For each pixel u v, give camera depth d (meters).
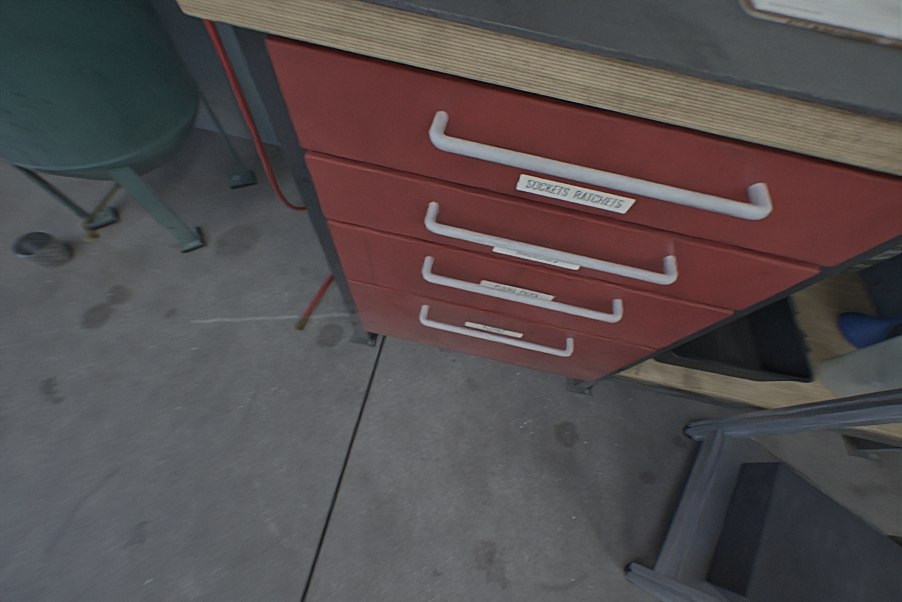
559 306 0.531
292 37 0.286
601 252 0.458
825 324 1.044
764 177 0.319
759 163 0.308
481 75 0.282
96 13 0.674
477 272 0.562
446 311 0.720
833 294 1.101
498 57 0.268
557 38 0.246
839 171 0.301
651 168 0.334
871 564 0.697
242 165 1.246
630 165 0.336
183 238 1.104
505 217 0.435
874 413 0.605
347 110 0.345
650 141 0.311
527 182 0.379
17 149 0.761
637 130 0.304
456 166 0.379
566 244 0.457
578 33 0.250
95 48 0.693
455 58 0.275
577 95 0.281
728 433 0.892
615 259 0.464
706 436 0.925
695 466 0.885
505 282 0.572
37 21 0.615
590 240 0.441
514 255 0.501
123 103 0.777
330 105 0.344
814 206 0.335
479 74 0.282
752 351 0.969
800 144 0.280
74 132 0.756
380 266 0.609
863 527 0.727
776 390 0.928
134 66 0.765
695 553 0.762
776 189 0.327
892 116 0.247
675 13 0.281
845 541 0.711
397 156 0.384
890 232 0.344
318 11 0.265
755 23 0.288
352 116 0.350
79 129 0.756
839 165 0.302
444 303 0.690
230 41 1.055
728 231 0.384
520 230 0.451
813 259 0.395
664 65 0.247
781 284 0.442
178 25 1.044
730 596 0.701
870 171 0.302
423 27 0.260
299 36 0.284
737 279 0.451
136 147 0.847
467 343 0.864
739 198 0.344
